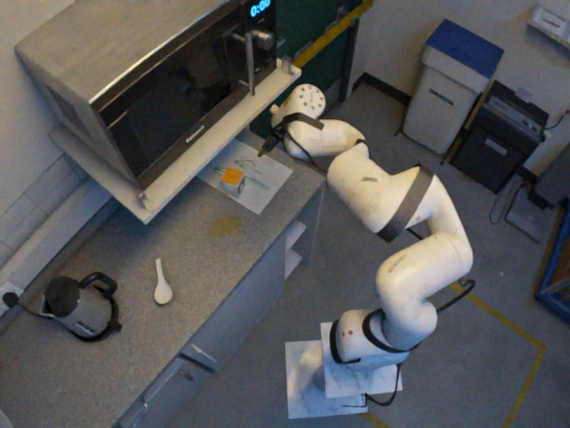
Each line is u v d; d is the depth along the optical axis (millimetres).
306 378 1876
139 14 701
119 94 599
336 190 663
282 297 2094
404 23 2222
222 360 1784
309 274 2152
